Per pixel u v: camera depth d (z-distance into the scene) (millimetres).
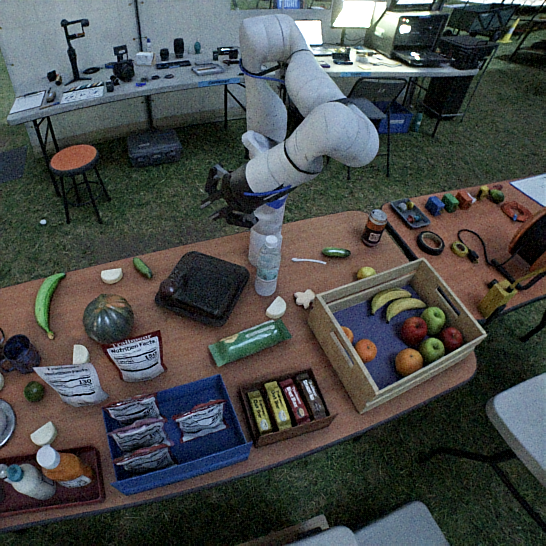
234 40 2848
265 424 824
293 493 1355
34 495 673
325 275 1144
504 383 1584
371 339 973
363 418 839
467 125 3499
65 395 826
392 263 1169
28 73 2572
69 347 1001
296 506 1318
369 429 824
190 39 2755
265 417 835
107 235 2384
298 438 820
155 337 825
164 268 1183
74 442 824
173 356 978
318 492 1346
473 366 902
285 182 535
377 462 1407
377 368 914
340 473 1393
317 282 1127
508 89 4287
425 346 882
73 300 1109
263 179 551
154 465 706
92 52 2617
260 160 552
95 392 835
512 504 1252
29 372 940
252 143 578
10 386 919
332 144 428
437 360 796
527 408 811
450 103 3348
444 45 3069
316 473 1402
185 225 2397
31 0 2197
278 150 519
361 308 1043
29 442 819
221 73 2339
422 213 1305
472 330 867
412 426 1495
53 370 769
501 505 1250
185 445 818
